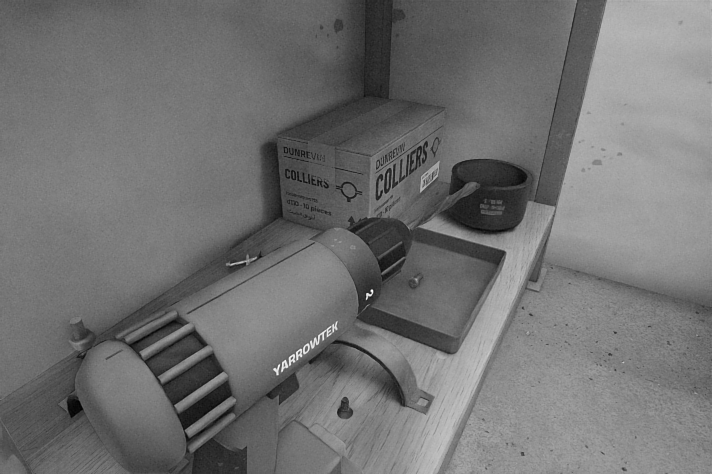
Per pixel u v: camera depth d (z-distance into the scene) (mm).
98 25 500
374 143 690
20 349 517
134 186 595
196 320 202
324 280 241
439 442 425
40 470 395
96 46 504
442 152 1028
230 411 211
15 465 61
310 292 233
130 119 565
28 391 471
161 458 179
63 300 549
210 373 197
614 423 653
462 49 910
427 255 697
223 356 197
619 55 781
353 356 520
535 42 839
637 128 815
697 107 756
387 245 290
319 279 240
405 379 457
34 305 519
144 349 185
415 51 959
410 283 623
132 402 173
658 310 872
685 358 762
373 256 270
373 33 884
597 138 856
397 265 294
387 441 426
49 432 429
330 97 940
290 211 782
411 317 574
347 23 923
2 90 436
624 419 658
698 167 792
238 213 788
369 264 267
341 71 950
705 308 877
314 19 828
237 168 756
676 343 794
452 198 374
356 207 706
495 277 622
